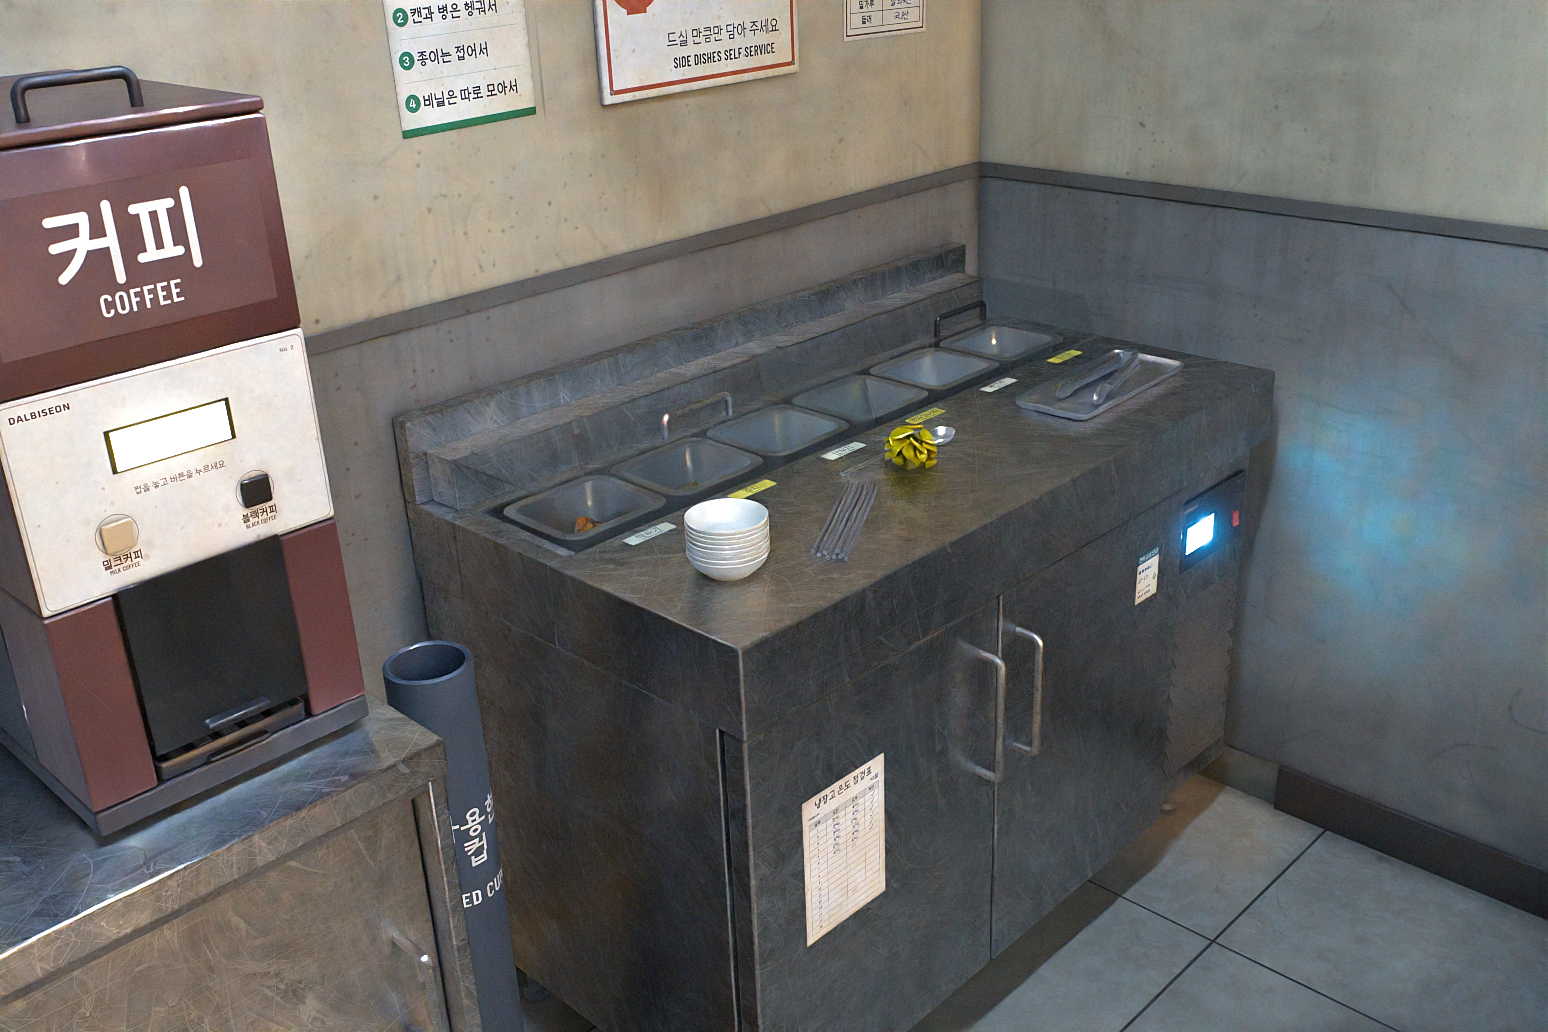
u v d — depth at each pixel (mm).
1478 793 2423
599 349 2187
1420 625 2403
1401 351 2283
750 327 2361
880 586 1736
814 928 1824
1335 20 2199
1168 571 2271
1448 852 2486
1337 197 2281
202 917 1348
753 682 1612
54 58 1554
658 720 1735
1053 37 2542
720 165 2272
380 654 2043
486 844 1803
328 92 1783
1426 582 2372
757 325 2371
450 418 1990
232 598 1462
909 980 2022
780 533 1856
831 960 1870
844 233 2512
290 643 1400
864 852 1861
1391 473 2356
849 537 1811
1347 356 2346
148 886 1251
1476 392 2222
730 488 2053
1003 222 2733
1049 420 2189
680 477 2157
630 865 1886
